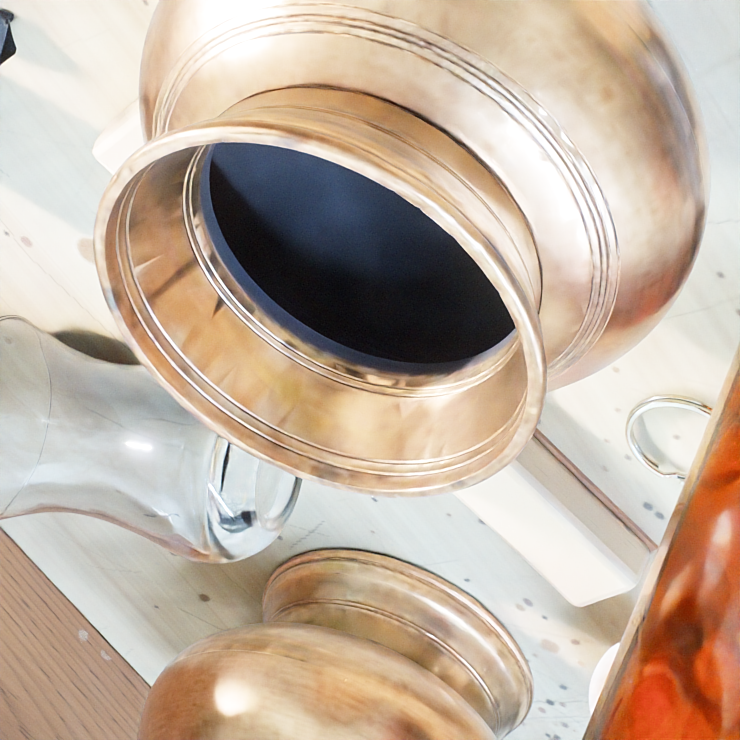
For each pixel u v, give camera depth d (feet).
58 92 1.571
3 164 1.663
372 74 1.106
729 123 1.321
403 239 1.420
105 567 2.066
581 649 1.822
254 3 1.134
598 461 1.624
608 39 1.103
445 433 1.225
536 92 1.095
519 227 1.122
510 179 1.116
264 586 1.966
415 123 1.101
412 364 1.273
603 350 1.229
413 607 1.815
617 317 1.198
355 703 1.672
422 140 1.092
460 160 1.100
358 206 1.419
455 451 1.211
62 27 1.516
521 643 1.855
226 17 1.149
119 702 2.166
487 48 1.089
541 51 1.091
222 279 1.263
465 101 1.098
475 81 1.094
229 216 1.386
